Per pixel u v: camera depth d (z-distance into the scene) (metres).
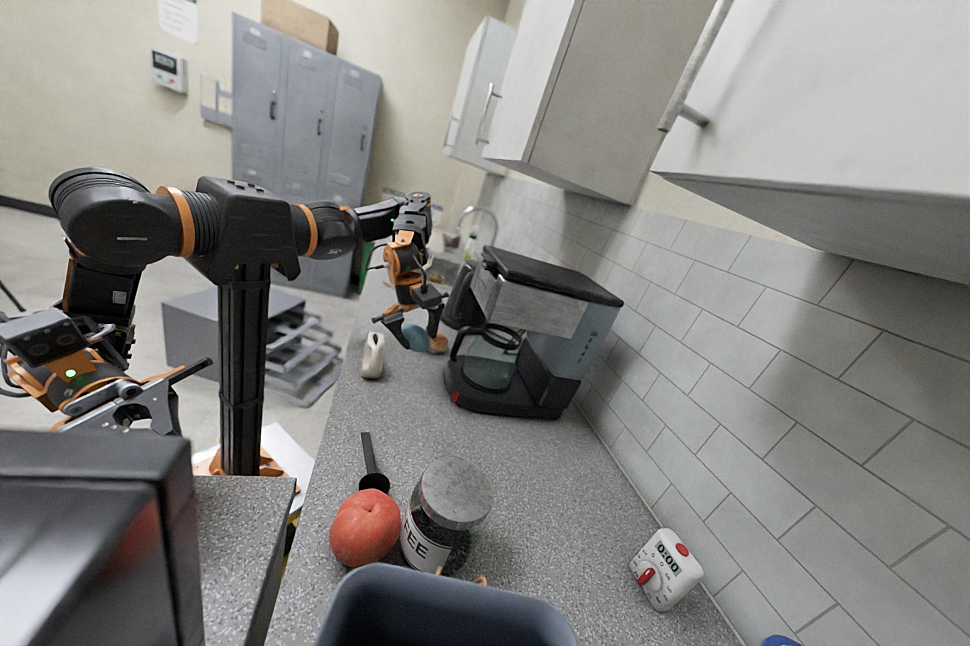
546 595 0.448
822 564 0.414
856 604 0.383
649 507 0.657
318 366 1.952
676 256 0.704
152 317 2.020
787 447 0.468
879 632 0.364
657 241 0.760
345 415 0.616
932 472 0.350
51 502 0.138
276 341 1.752
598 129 0.749
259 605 0.363
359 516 0.388
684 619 0.480
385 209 0.734
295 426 1.653
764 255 0.543
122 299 0.483
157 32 2.320
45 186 2.578
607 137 0.762
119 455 0.164
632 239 0.838
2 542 0.123
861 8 0.209
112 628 0.143
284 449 0.999
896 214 0.211
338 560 0.406
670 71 0.724
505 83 0.992
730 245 0.599
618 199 0.841
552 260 1.205
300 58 2.219
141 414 0.344
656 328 0.718
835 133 0.210
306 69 2.253
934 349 0.364
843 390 0.426
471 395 0.733
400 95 2.795
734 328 0.566
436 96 2.853
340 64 2.279
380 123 2.858
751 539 0.488
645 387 0.716
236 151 2.382
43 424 1.286
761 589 0.467
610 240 0.918
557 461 0.692
